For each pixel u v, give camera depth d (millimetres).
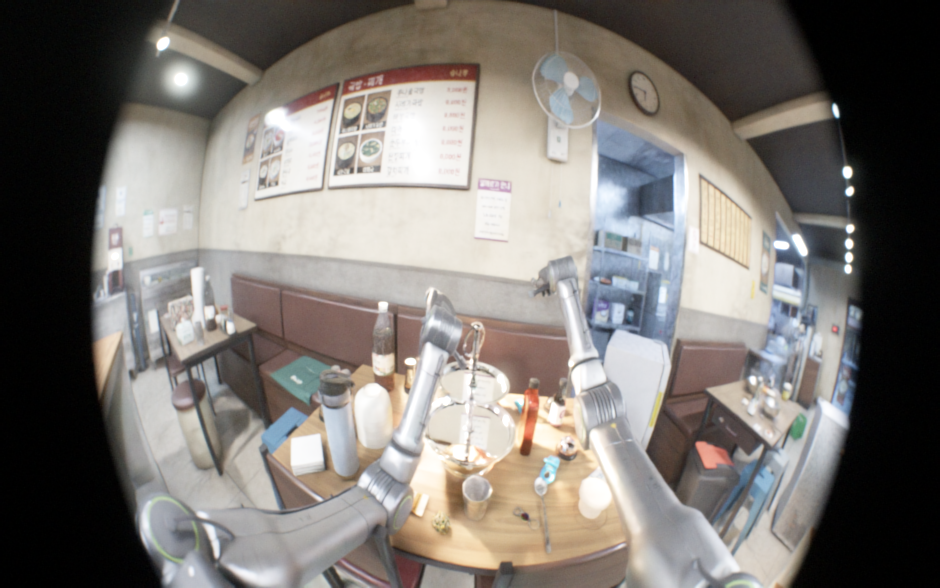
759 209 1062
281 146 1323
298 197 1397
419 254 1399
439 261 1397
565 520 455
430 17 1160
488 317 1411
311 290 1428
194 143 1087
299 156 1330
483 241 1365
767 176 957
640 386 1124
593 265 3160
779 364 765
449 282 1407
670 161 2208
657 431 1397
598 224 3074
